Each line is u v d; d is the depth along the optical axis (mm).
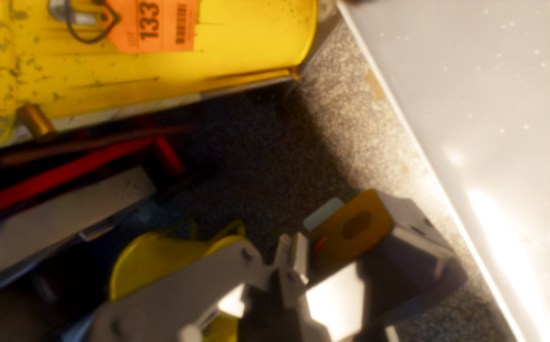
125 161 1144
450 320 886
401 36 247
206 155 1136
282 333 80
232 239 997
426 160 288
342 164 878
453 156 260
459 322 874
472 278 811
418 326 947
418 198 806
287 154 959
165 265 967
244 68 503
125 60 298
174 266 947
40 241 797
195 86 433
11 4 203
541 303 267
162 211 1404
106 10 238
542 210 242
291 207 1026
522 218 251
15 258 748
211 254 84
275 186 1028
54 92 262
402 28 245
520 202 247
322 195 949
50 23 226
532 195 242
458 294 846
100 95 306
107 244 1802
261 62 536
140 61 314
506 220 257
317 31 672
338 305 117
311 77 832
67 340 2968
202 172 965
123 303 55
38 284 757
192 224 1285
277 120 933
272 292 96
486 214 264
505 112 231
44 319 1518
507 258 267
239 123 1008
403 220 115
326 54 791
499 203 255
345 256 114
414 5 235
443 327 905
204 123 1084
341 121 835
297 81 741
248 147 1025
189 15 312
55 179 839
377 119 786
